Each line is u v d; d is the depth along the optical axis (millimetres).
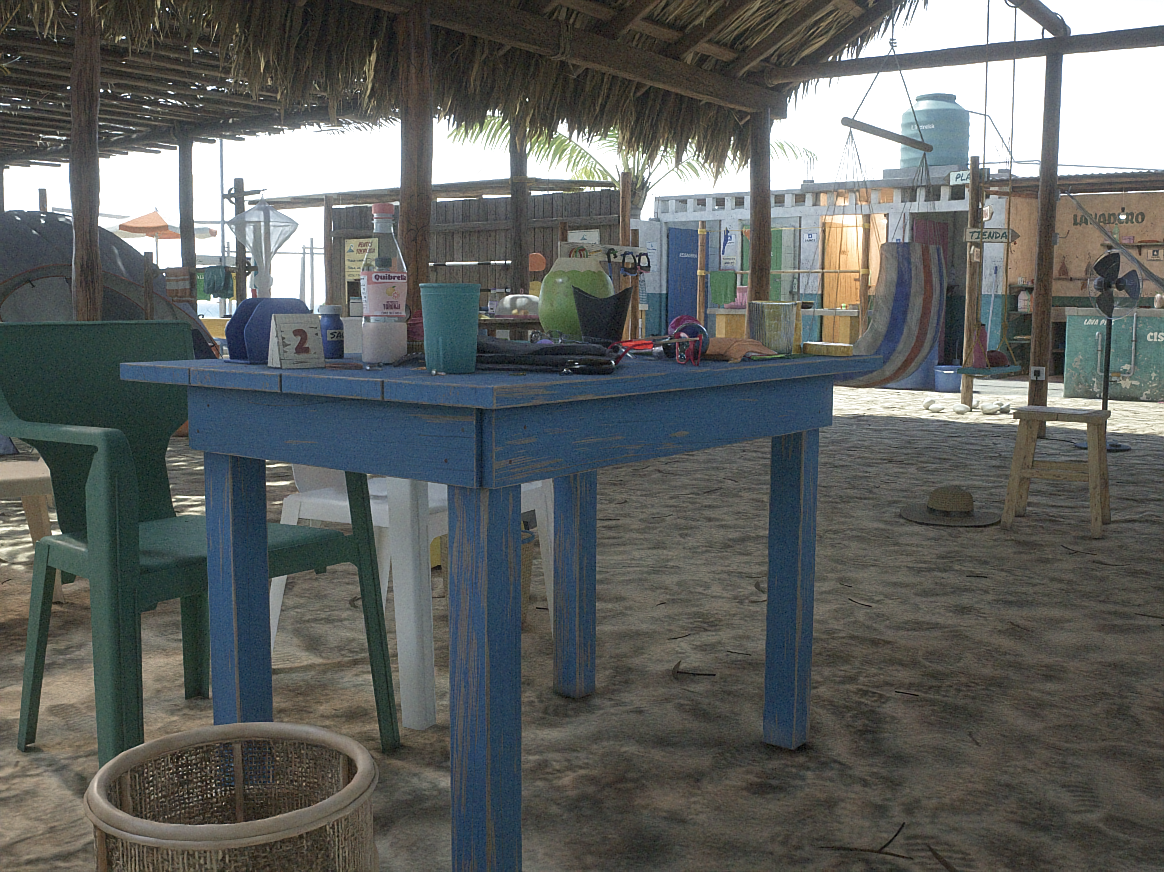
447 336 1471
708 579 3573
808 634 2170
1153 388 10381
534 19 6355
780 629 2153
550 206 11172
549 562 2767
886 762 2134
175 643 2851
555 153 16848
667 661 2744
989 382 12954
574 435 1503
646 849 1793
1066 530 4365
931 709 2411
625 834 1843
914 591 3436
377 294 1682
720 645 2877
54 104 9987
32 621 2095
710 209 15759
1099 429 4433
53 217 9331
